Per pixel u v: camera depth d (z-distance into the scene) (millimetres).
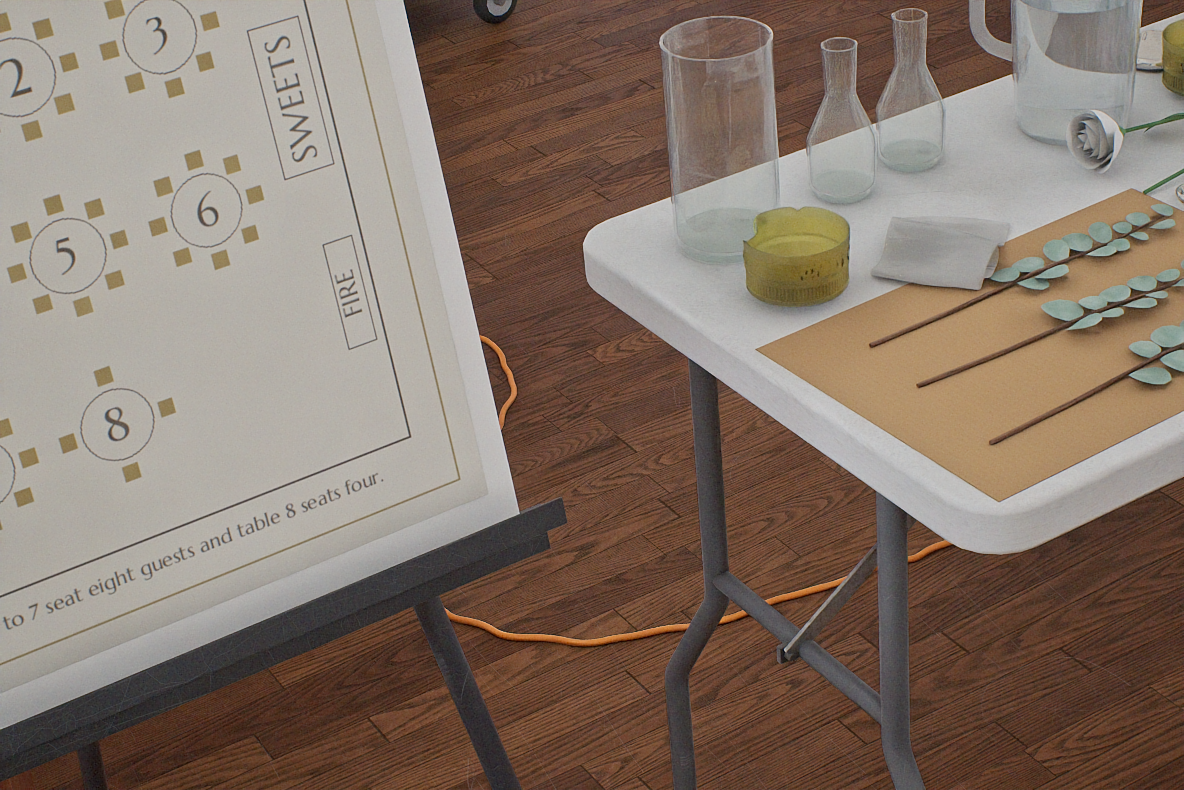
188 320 1415
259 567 1477
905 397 1811
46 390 1379
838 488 3017
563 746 2613
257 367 1445
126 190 1376
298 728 2682
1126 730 2554
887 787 2507
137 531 1429
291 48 1410
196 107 1387
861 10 4430
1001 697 2622
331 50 1423
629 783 2549
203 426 1436
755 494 3022
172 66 1374
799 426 1845
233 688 2758
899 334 1891
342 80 1431
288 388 1460
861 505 2979
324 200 1443
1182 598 2752
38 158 1345
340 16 1421
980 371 1835
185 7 1370
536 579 2899
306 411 1470
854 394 1821
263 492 1467
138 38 1359
